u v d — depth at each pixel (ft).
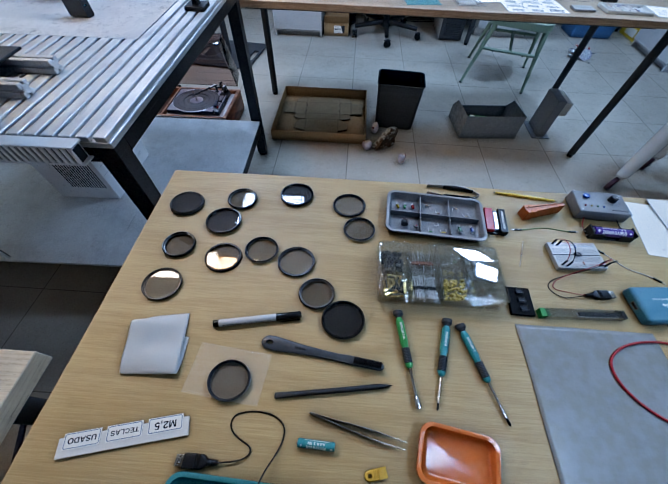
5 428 1.289
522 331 1.501
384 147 6.222
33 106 2.050
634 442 1.238
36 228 3.892
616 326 1.533
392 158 6.044
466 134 6.420
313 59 8.480
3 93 2.052
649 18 4.129
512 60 8.773
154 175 4.512
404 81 6.318
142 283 1.592
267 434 1.229
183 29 2.868
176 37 2.759
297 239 1.803
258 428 1.241
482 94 7.600
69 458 1.168
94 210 4.090
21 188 4.295
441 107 7.191
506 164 6.036
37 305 4.089
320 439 1.224
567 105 5.980
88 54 2.485
